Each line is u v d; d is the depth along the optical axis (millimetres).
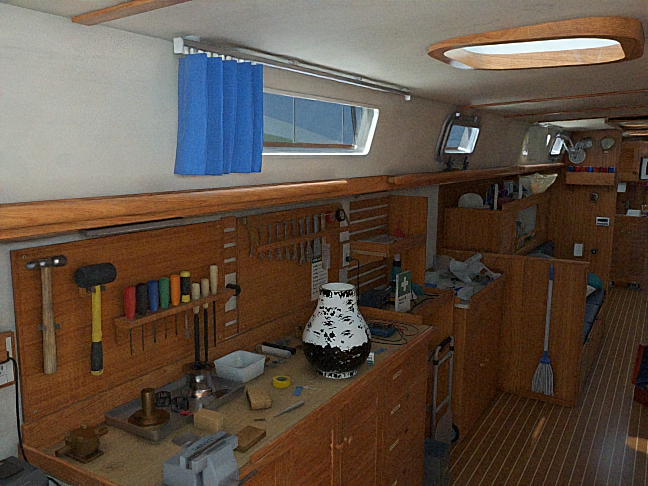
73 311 1604
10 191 912
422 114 2226
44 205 917
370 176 2018
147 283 1828
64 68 915
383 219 3349
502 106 2633
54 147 949
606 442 3465
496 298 3905
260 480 1606
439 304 3083
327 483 1967
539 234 5424
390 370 2245
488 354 3852
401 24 1024
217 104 1071
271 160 1484
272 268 2415
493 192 4120
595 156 5444
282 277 2485
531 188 4064
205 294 2008
